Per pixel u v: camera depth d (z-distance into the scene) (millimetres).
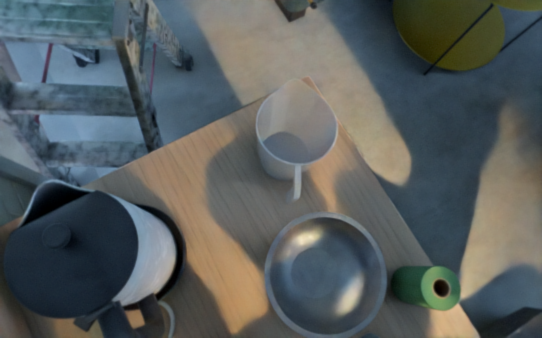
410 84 1747
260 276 570
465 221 1580
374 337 519
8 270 330
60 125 1519
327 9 1821
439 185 1615
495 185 1643
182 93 1615
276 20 1772
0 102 954
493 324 1425
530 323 1316
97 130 1529
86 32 818
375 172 1602
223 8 1761
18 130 1038
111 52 1637
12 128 1030
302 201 610
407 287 527
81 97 1007
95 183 584
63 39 811
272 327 551
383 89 1724
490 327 1415
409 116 1697
